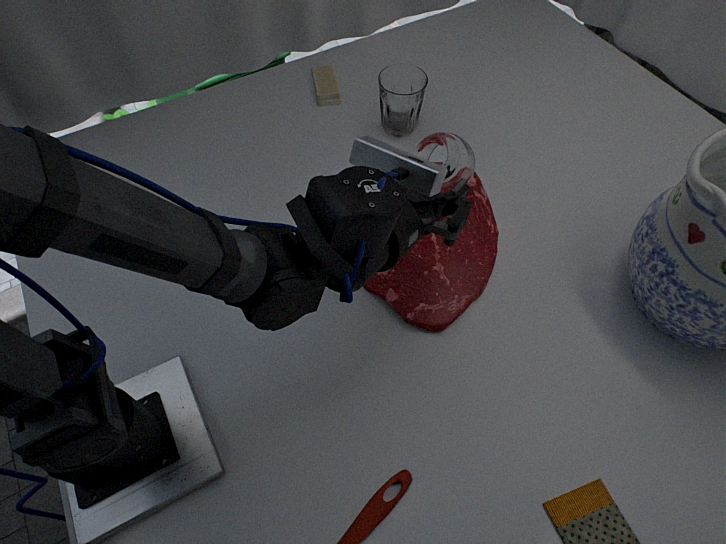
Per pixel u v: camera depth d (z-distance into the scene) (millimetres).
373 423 526
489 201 677
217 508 482
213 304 608
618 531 462
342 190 371
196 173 731
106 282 627
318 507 481
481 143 761
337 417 530
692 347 571
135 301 611
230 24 789
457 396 541
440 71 862
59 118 769
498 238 660
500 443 513
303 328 589
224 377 556
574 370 557
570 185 712
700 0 758
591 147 754
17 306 1647
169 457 489
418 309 583
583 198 698
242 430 523
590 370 557
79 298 614
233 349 574
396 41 913
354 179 384
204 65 832
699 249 466
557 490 488
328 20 879
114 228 251
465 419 527
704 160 488
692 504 480
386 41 913
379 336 582
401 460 505
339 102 811
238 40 814
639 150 750
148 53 762
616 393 542
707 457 504
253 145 763
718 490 487
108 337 584
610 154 746
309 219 374
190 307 606
